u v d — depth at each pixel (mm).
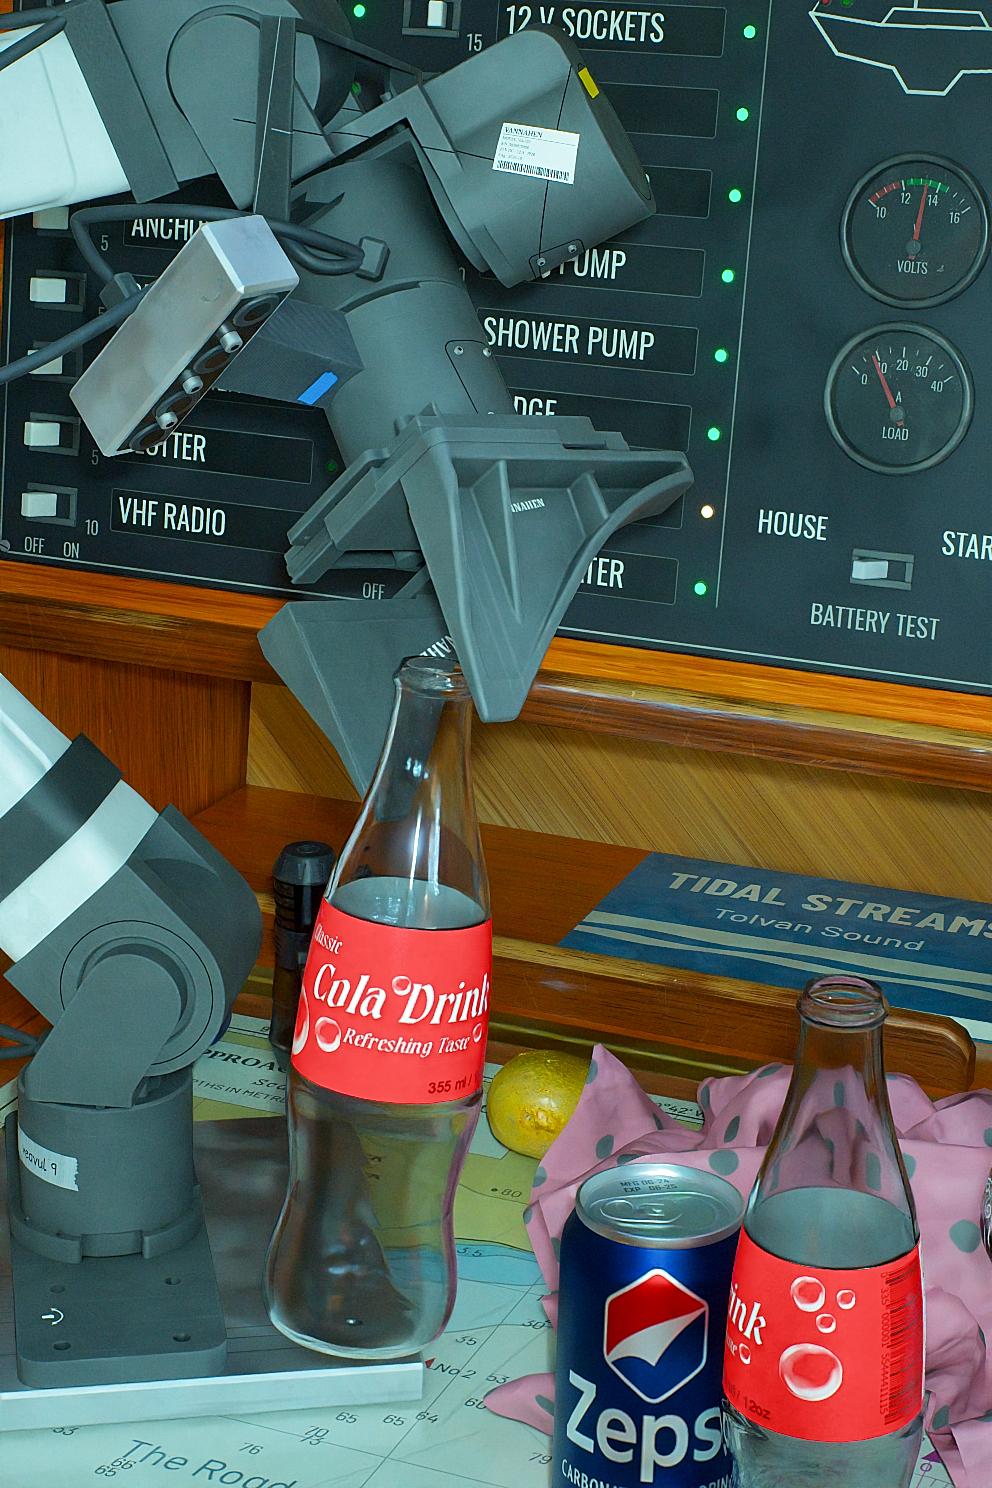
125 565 1276
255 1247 1066
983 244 1103
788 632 1162
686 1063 1272
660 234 1158
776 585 1161
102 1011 993
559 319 1180
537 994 1324
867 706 1158
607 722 1191
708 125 1143
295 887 1218
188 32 892
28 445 1286
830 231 1131
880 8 1110
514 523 870
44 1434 973
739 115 1136
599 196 905
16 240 1272
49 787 985
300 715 1606
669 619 1181
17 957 1001
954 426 1123
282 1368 984
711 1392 866
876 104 1116
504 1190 1153
